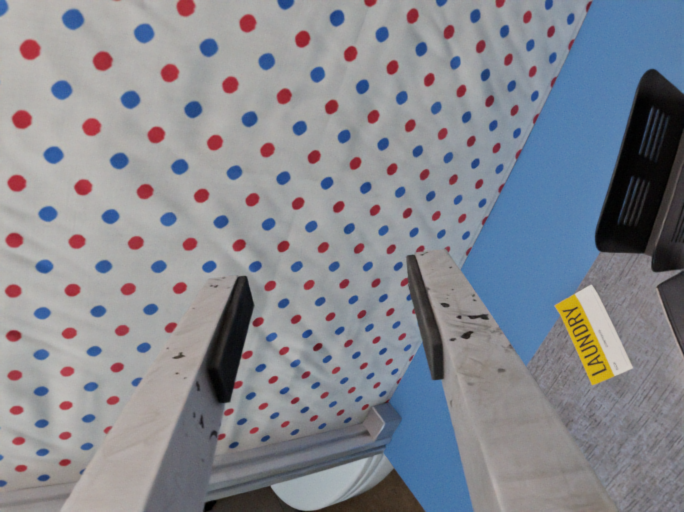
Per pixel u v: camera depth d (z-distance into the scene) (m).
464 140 0.514
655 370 0.445
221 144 0.377
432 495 0.678
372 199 0.494
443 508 0.661
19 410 0.413
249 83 0.361
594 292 0.498
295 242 0.474
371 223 0.513
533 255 0.561
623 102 0.472
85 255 0.369
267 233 0.451
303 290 0.517
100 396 0.455
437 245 0.592
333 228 0.489
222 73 0.346
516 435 0.056
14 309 0.360
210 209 0.405
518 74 0.499
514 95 0.514
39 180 0.319
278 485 1.218
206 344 0.084
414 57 0.422
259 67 0.357
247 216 0.429
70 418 0.450
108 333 0.420
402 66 0.421
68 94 0.298
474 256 0.629
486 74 0.476
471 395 0.064
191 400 0.073
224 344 0.087
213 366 0.082
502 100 0.509
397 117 0.451
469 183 0.558
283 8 0.340
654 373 0.445
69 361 0.414
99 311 0.403
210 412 0.080
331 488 1.034
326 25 0.364
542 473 0.050
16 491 0.462
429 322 0.085
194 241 0.415
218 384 0.083
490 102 0.501
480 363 0.070
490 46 0.458
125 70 0.309
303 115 0.400
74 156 0.323
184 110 0.347
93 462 0.060
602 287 0.492
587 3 0.490
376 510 1.825
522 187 0.572
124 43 0.299
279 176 0.422
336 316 0.570
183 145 0.362
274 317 0.518
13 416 0.413
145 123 0.337
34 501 0.467
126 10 0.288
